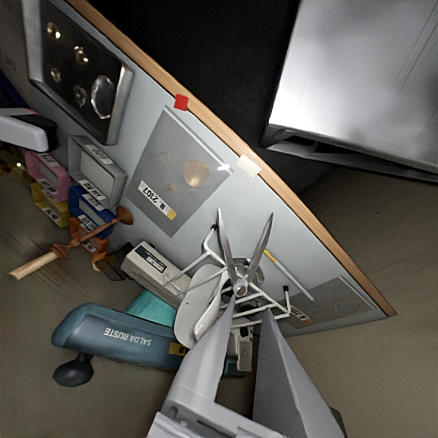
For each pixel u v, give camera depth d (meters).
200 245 0.286
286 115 0.123
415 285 0.253
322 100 0.110
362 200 0.522
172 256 0.331
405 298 0.252
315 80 0.105
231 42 0.713
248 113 0.869
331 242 0.207
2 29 0.183
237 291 0.187
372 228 0.415
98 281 0.410
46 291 0.318
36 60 0.183
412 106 0.093
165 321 0.305
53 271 0.350
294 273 0.255
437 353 0.180
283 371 0.066
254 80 0.775
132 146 0.223
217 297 0.159
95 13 0.146
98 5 0.764
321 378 0.266
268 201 0.206
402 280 0.275
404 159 0.117
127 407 0.281
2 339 0.232
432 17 0.071
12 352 0.231
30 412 0.204
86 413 0.242
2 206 0.350
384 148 0.111
